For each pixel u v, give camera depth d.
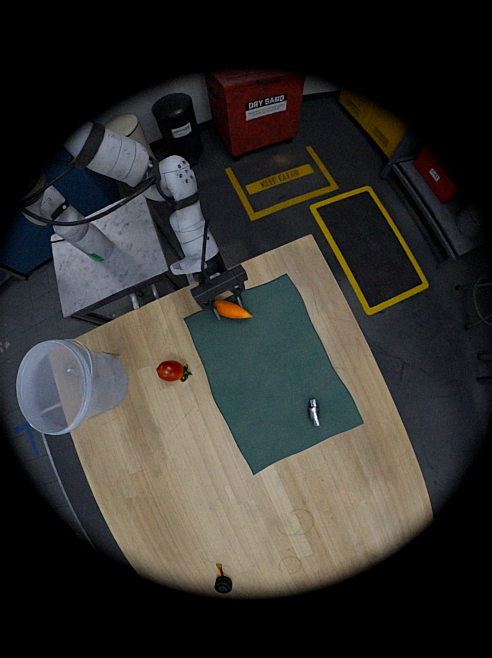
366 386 0.609
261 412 0.608
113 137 0.292
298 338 0.633
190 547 0.560
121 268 0.782
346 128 1.743
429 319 1.480
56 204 0.516
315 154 1.704
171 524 0.572
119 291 0.771
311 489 0.575
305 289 0.654
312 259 0.667
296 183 1.666
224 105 1.267
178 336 0.648
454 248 1.352
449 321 1.472
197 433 0.607
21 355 1.551
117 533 0.569
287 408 0.607
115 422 0.618
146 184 0.372
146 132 1.601
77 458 1.426
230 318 0.648
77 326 1.564
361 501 0.563
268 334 0.637
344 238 1.582
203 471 0.592
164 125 1.387
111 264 0.786
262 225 1.622
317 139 1.729
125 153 0.313
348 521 0.556
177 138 1.494
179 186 0.395
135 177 0.352
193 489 0.585
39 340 1.562
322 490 0.573
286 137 1.636
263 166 1.700
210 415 0.613
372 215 1.603
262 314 0.646
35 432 1.460
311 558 0.544
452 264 1.532
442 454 1.342
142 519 0.575
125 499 0.585
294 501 0.571
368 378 0.612
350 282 1.535
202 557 0.554
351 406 0.600
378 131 1.518
